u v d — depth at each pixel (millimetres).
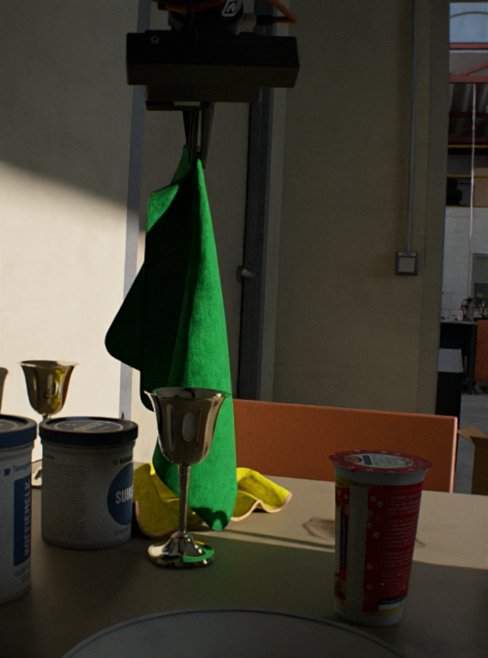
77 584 506
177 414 546
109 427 612
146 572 538
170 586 513
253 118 2131
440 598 506
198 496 623
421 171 2260
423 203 2262
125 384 1185
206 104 601
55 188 919
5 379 831
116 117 1086
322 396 2366
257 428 1102
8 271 825
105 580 517
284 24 2287
